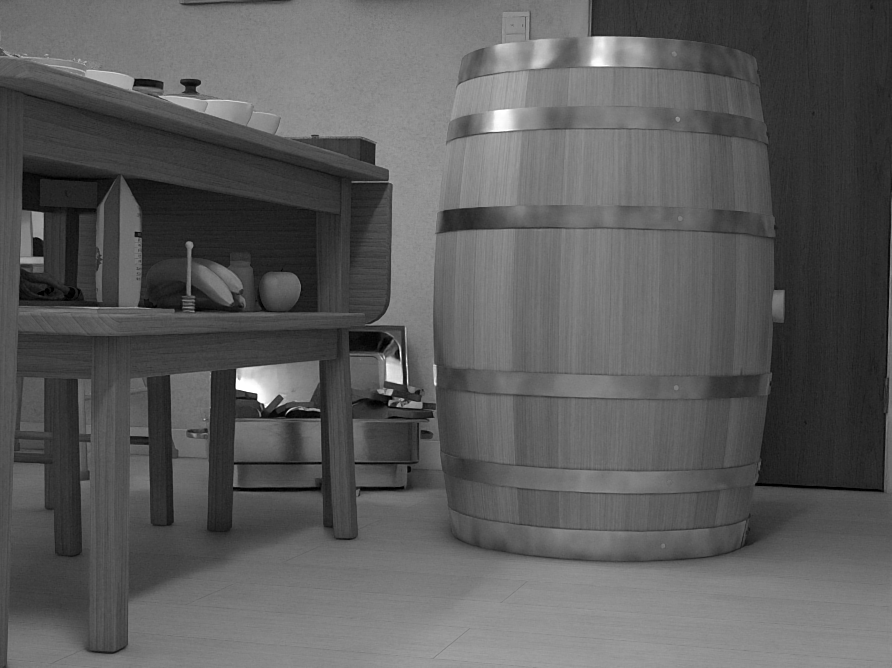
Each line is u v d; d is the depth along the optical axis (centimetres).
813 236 378.1
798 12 378.3
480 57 277.6
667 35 387.4
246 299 268.5
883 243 373.5
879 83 373.2
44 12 436.8
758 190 274.2
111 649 188.6
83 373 193.6
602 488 262.4
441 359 283.1
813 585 245.7
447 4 403.3
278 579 241.5
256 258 312.0
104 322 185.6
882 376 374.0
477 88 276.7
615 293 259.3
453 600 227.3
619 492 262.5
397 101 407.6
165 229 317.6
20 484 356.3
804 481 379.6
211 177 235.6
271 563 256.1
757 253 272.8
